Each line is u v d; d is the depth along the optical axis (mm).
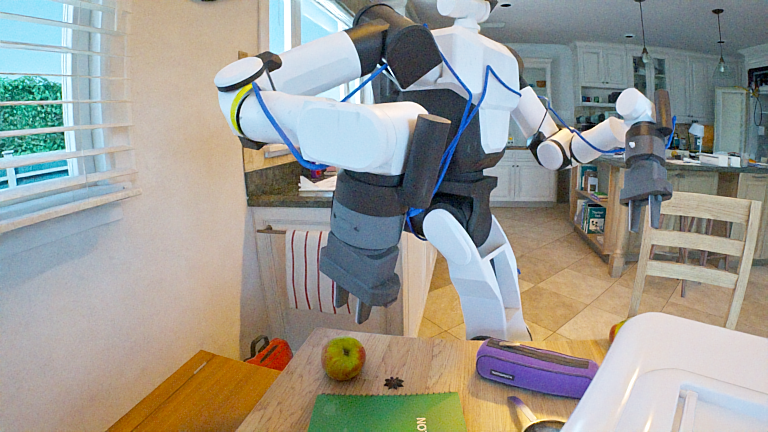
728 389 101
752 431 81
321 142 347
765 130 2920
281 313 1448
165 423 669
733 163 1904
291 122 393
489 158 717
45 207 500
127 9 673
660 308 1753
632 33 3362
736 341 141
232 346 1195
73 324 578
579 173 3322
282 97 416
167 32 853
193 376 872
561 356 441
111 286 702
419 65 575
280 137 418
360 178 365
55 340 525
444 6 677
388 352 581
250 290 1344
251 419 410
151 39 797
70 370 547
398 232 394
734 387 101
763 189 1800
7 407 382
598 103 4266
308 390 482
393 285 417
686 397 108
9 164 391
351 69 537
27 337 460
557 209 4499
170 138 919
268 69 487
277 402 451
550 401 414
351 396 455
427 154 337
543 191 4568
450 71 609
